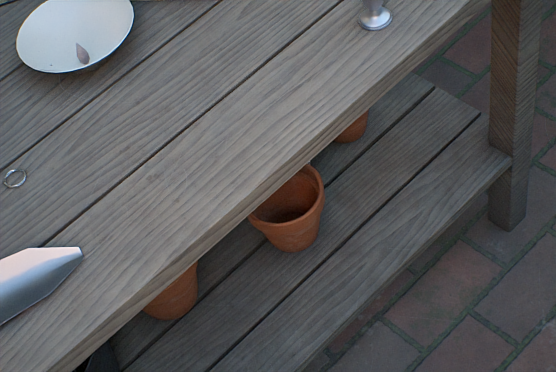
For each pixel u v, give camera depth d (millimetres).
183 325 1567
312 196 1591
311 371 1751
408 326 1768
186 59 1162
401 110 1766
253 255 1628
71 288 975
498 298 1766
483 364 1688
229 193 1012
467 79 2132
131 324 1588
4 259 987
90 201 1046
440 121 1732
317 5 1175
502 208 1799
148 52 1186
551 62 2111
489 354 1698
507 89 1510
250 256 1629
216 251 1648
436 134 1714
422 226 1591
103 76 1174
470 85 2118
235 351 1513
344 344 1772
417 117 1749
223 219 997
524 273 1788
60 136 1122
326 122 1047
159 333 1566
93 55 1198
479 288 1787
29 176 1091
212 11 1210
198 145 1066
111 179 1061
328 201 1668
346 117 1065
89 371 1328
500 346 1704
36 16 1224
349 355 1755
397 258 1561
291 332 1514
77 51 1169
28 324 957
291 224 1493
